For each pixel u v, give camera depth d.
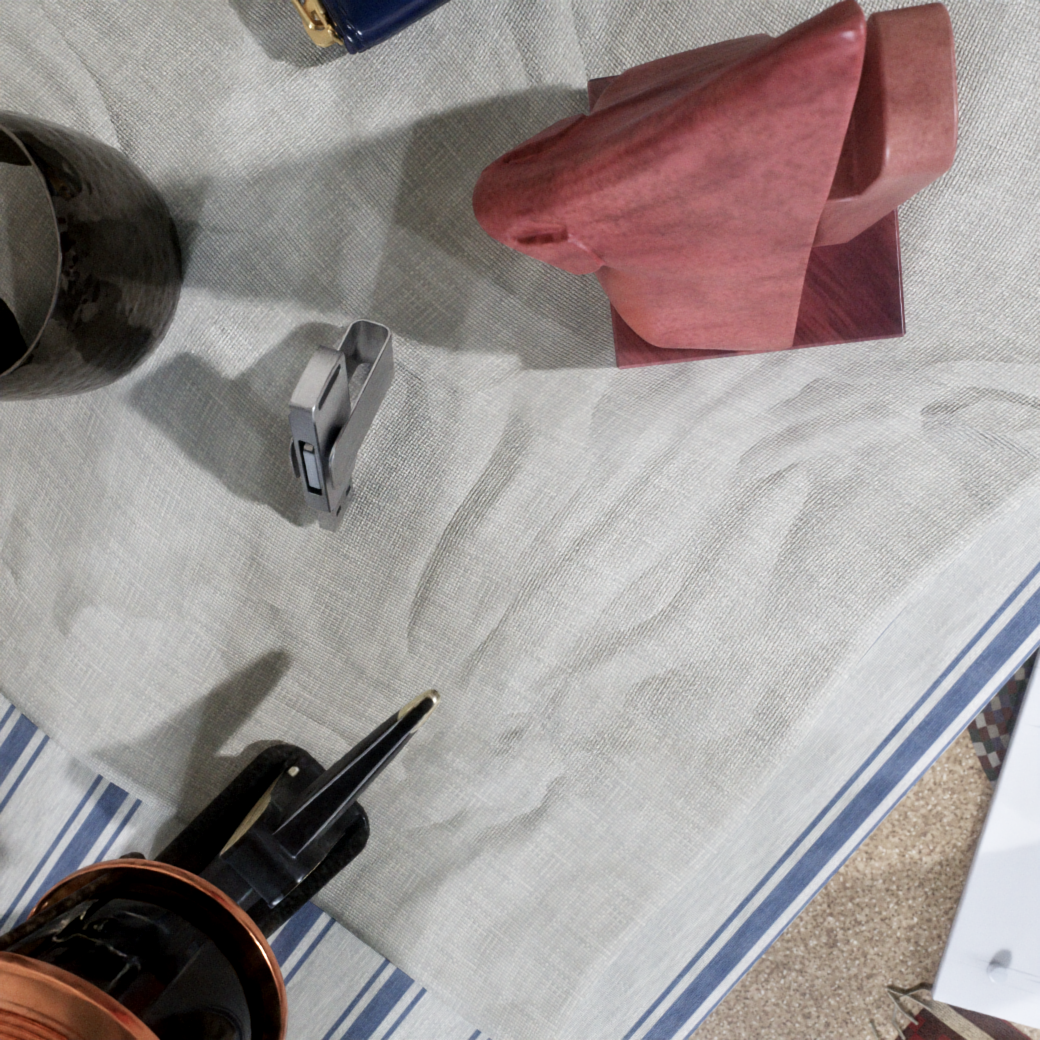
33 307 0.280
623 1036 0.290
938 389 0.250
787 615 0.264
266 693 0.289
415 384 0.270
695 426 0.261
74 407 0.283
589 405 0.264
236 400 0.277
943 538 0.254
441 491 0.273
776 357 0.256
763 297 0.192
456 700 0.281
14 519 0.291
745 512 0.262
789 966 1.185
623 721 0.274
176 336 0.275
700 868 0.276
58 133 0.235
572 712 0.276
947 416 0.251
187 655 0.290
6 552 0.293
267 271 0.271
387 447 0.273
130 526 0.285
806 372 0.255
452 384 0.269
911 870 1.149
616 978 0.287
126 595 0.290
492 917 0.289
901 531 0.257
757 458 0.260
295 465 0.247
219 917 0.204
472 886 0.288
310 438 0.233
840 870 1.160
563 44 0.252
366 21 0.242
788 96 0.115
